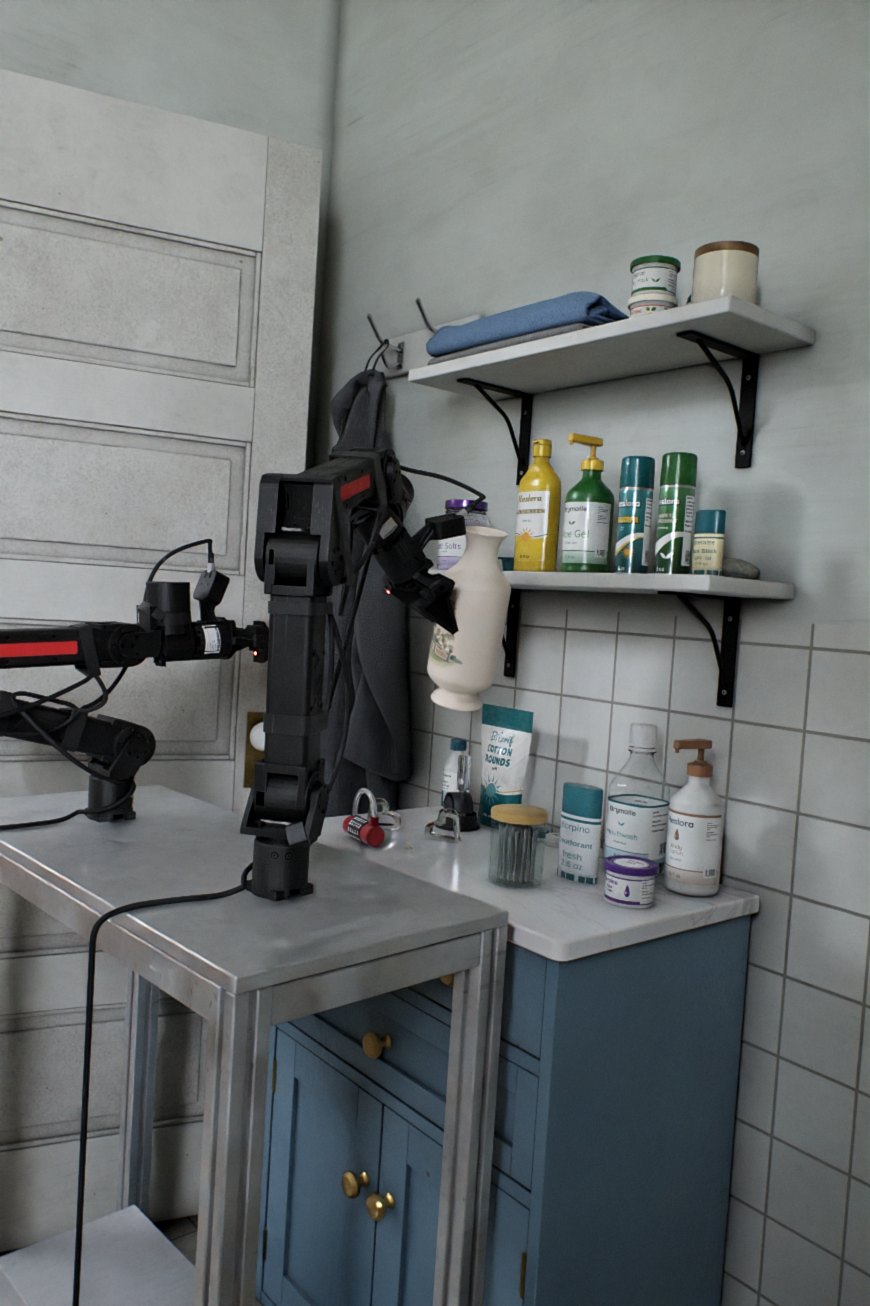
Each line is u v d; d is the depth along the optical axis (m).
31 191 1.679
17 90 1.660
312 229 1.876
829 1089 1.259
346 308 2.138
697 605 1.427
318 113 2.166
